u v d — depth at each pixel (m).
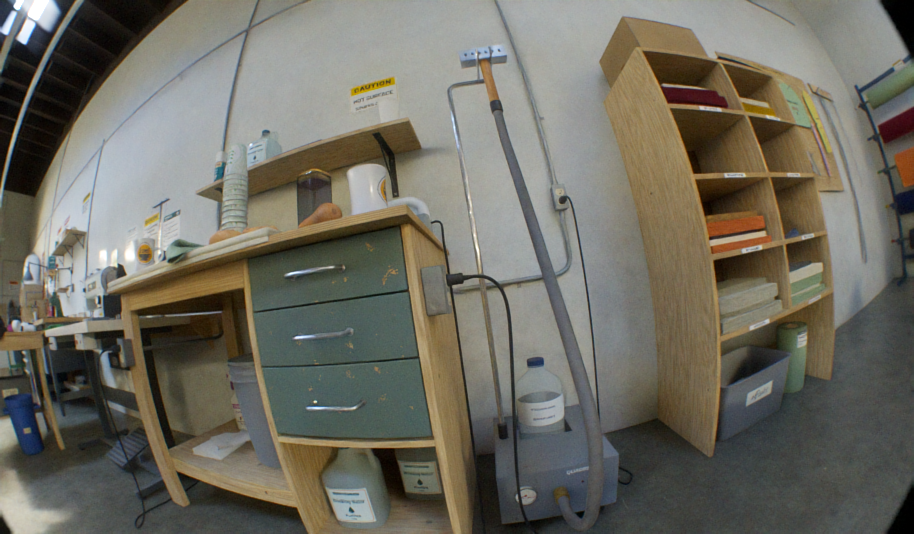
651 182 0.953
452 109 0.919
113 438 0.970
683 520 0.462
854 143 0.830
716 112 0.720
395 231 0.583
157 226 1.426
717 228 0.755
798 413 0.560
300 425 0.587
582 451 0.670
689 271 0.812
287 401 0.593
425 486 0.749
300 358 0.594
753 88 0.806
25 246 2.344
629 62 0.837
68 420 0.915
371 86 1.280
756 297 0.699
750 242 0.718
